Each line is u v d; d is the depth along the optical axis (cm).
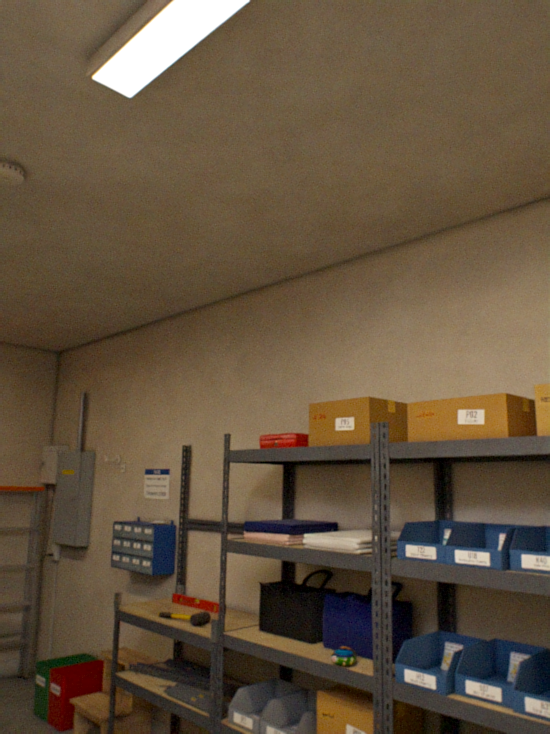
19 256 316.0
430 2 144.6
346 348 306.5
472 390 253.4
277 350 342.8
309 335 326.6
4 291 375.2
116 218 268.7
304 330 329.9
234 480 352.0
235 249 302.3
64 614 471.5
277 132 200.9
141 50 154.8
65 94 182.2
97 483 464.9
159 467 408.4
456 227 271.0
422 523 231.5
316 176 229.2
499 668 215.9
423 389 270.6
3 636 482.1
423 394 270.2
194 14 142.4
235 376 365.8
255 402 349.3
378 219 265.2
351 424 246.4
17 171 222.8
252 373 355.1
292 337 335.7
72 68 170.5
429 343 272.0
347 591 267.7
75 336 489.0
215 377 379.6
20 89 179.9
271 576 319.3
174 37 150.0
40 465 522.9
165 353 424.4
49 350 542.4
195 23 145.3
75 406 511.0
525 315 241.8
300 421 321.6
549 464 226.1
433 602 251.0
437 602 248.2
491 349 250.1
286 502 315.9
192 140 206.4
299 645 255.0
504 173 223.8
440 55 162.8
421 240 283.6
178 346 414.2
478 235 262.4
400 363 281.6
